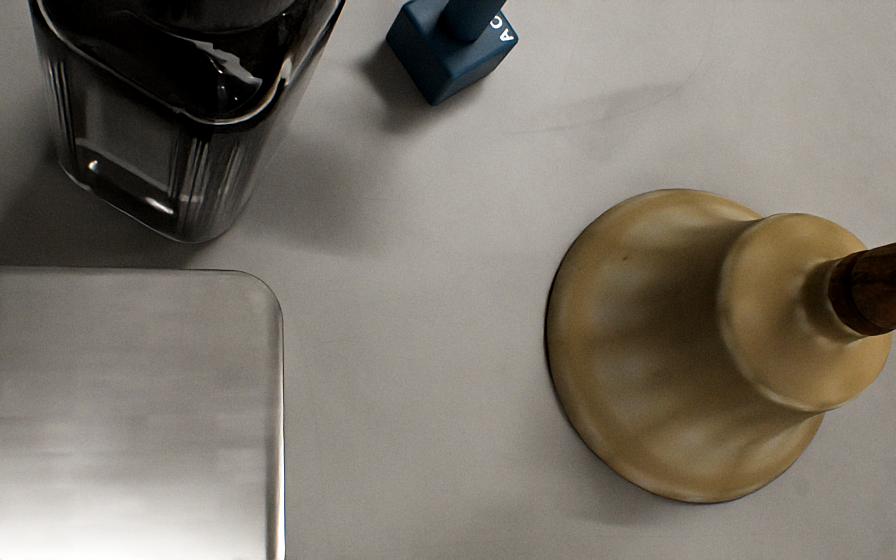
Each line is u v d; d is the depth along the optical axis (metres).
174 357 0.102
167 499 0.099
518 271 0.279
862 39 0.323
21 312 0.099
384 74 0.278
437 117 0.280
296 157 0.268
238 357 0.103
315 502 0.254
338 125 0.273
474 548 0.263
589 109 0.293
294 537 0.252
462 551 0.262
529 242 0.281
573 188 0.288
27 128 0.251
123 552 0.097
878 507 0.296
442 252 0.274
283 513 0.102
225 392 0.102
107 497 0.098
